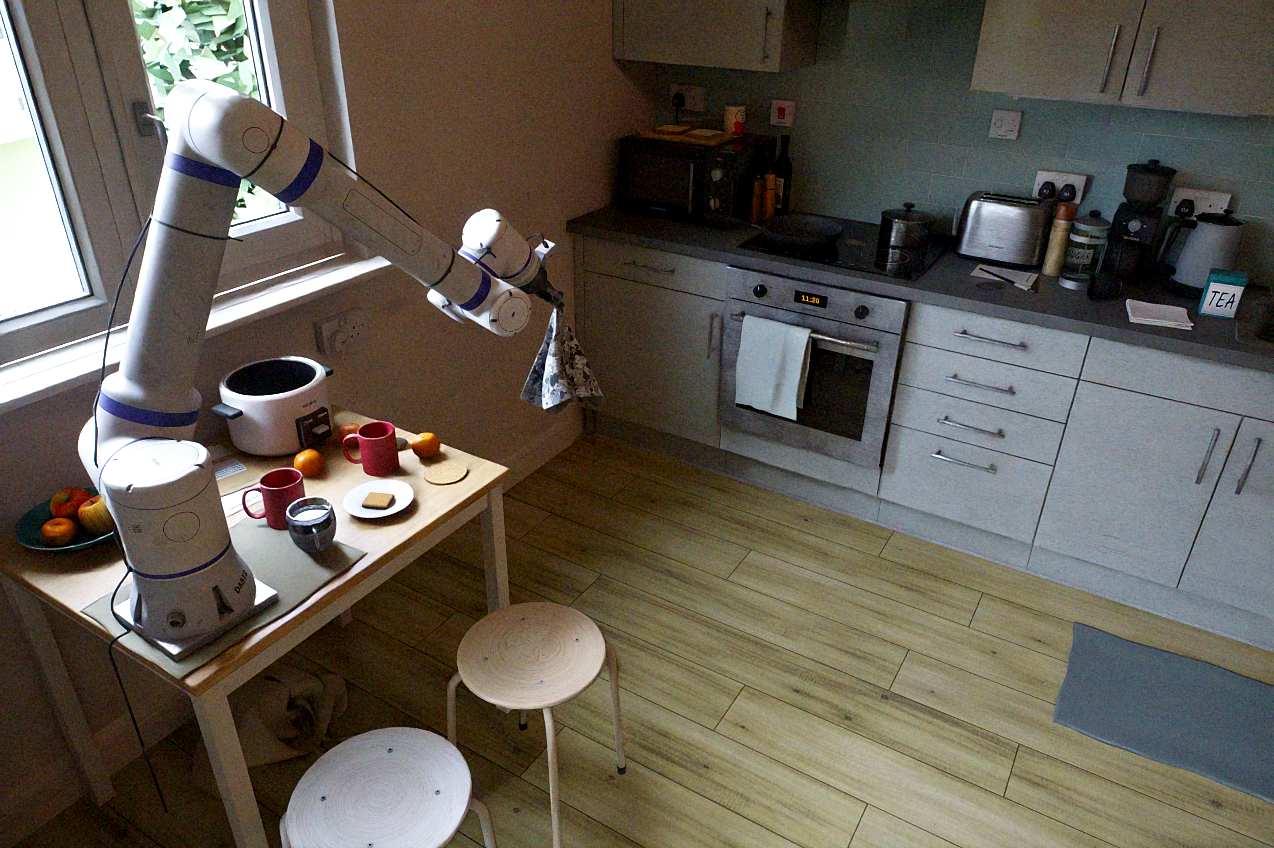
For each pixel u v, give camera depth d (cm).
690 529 307.8
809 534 306.2
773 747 224.5
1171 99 233.8
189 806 206.8
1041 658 254.2
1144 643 260.3
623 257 315.4
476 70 259.2
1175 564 256.4
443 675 244.9
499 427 316.0
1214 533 247.2
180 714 226.9
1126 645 257.7
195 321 151.2
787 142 315.5
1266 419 229.1
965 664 251.6
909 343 272.0
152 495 136.4
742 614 269.0
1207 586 254.1
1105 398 248.1
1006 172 290.8
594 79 309.9
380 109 232.8
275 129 135.2
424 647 254.5
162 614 145.6
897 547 300.3
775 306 286.5
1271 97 222.8
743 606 272.3
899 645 258.1
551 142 298.5
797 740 226.6
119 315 196.8
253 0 205.2
